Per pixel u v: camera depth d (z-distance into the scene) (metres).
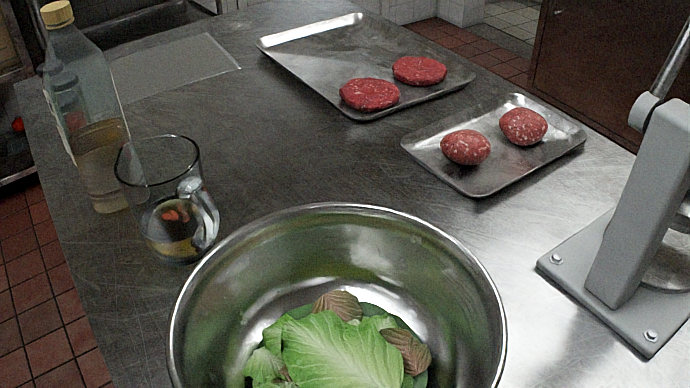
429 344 0.505
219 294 0.485
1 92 2.119
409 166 0.745
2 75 1.733
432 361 0.493
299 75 0.937
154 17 2.244
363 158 0.759
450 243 0.480
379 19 1.135
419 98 0.842
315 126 0.820
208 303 0.472
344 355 0.441
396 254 0.527
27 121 0.864
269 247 0.517
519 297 0.576
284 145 0.784
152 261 0.618
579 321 0.551
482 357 0.434
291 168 0.743
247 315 0.514
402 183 0.718
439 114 0.844
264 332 0.491
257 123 0.829
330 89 0.898
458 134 0.718
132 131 0.823
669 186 0.421
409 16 3.318
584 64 2.054
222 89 0.912
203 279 0.465
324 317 0.463
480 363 0.432
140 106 0.880
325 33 1.073
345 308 0.506
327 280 0.550
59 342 1.594
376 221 0.520
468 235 0.646
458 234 0.647
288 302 0.538
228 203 0.691
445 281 0.499
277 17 1.153
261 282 0.522
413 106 0.862
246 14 1.173
